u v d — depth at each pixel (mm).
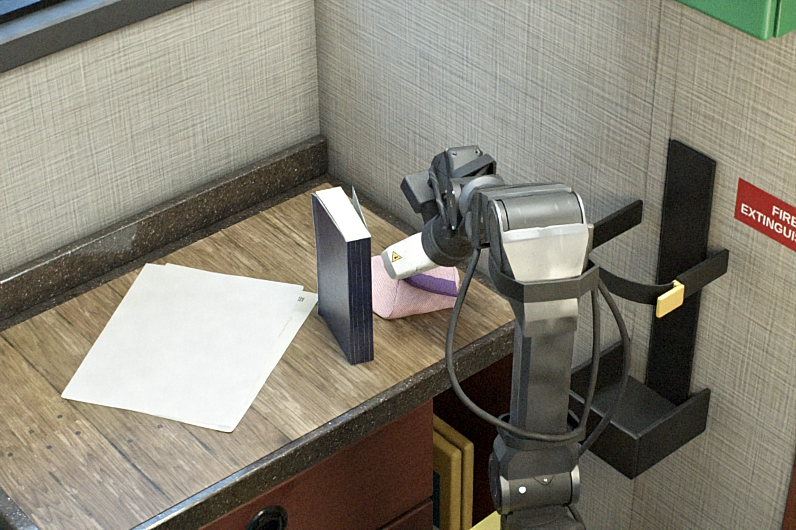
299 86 2178
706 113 1643
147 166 2060
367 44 2069
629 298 1654
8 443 1792
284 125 2191
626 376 1580
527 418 1538
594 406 1770
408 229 2142
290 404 1850
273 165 2181
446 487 2120
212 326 1967
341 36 2108
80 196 2007
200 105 2074
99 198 2029
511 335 1971
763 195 1622
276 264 2076
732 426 1800
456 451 2084
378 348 1934
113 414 1834
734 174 1645
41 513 1700
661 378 1854
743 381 1757
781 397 1718
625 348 1554
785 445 1742
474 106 1945
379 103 2100
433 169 1835
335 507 1904
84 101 1945
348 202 1869
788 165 1580
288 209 2181
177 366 1904
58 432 1808
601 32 1718
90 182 2008
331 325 1952
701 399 1785
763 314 1691
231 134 2133
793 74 1528
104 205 2040
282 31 2112
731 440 1811
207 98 2077
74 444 1792
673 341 1812
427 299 1986
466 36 1903
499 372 2088
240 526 1800
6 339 1948
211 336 1950
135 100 1998
